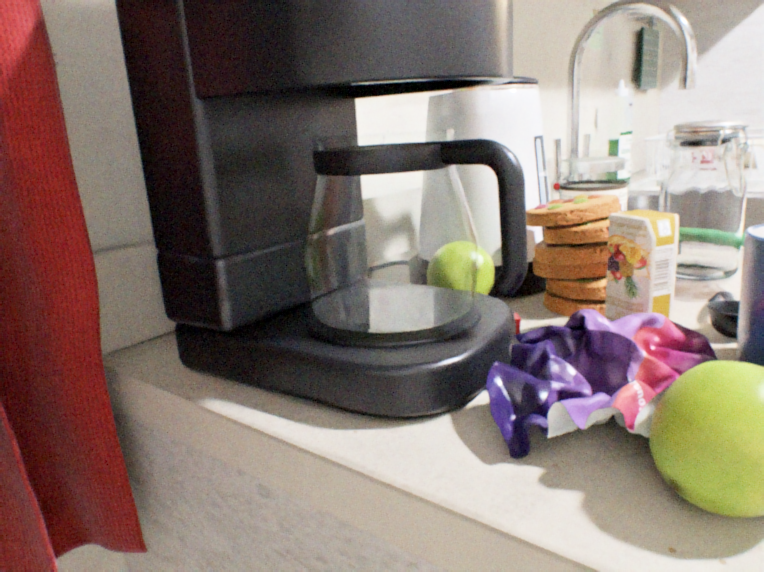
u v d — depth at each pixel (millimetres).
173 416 439
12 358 452
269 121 436
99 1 497
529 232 611
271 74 340
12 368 454
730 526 261
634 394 304
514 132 591
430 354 371
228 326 425
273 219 449
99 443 463
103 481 469
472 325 412
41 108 405
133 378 466
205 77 371
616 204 528
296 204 469
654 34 1659
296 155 463
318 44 321
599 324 392
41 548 408
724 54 1738
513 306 580
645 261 447
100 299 507
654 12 962
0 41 382
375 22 312
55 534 488
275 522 388
